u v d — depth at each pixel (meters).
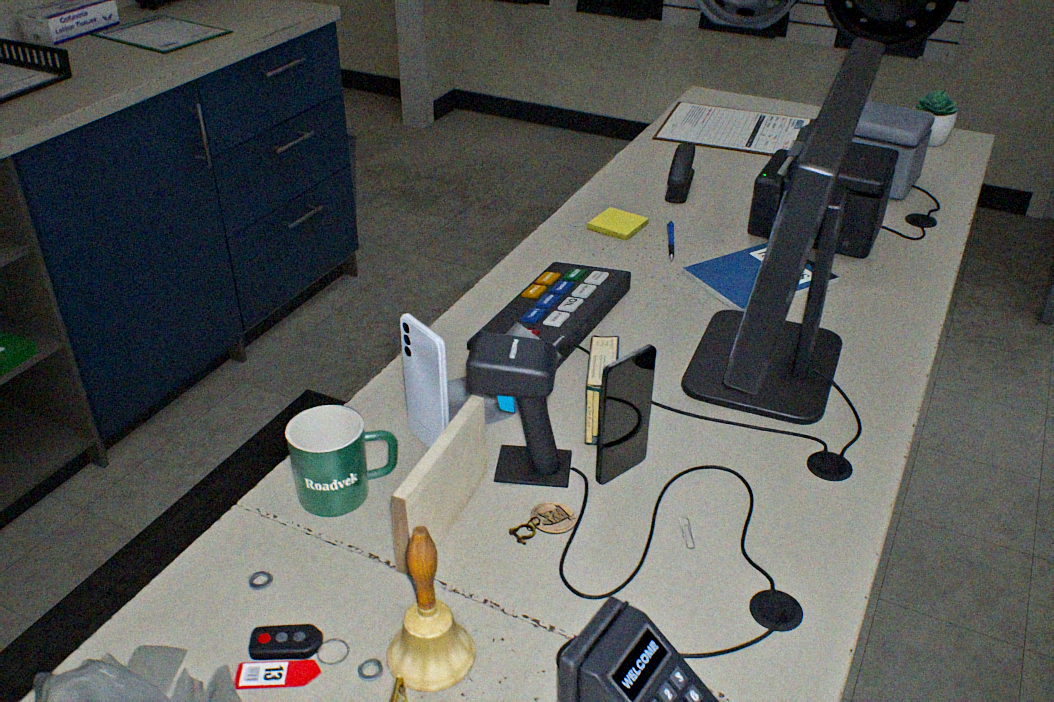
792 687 0.871
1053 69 3.519
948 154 1.889
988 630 2.119
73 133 2.168
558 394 1.234
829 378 1.222
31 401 2.542
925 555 2.303
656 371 1.277
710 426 1.182
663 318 1.386
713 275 1.469
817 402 1.196
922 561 2.287
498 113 4.676
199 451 2.606
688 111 2.066
